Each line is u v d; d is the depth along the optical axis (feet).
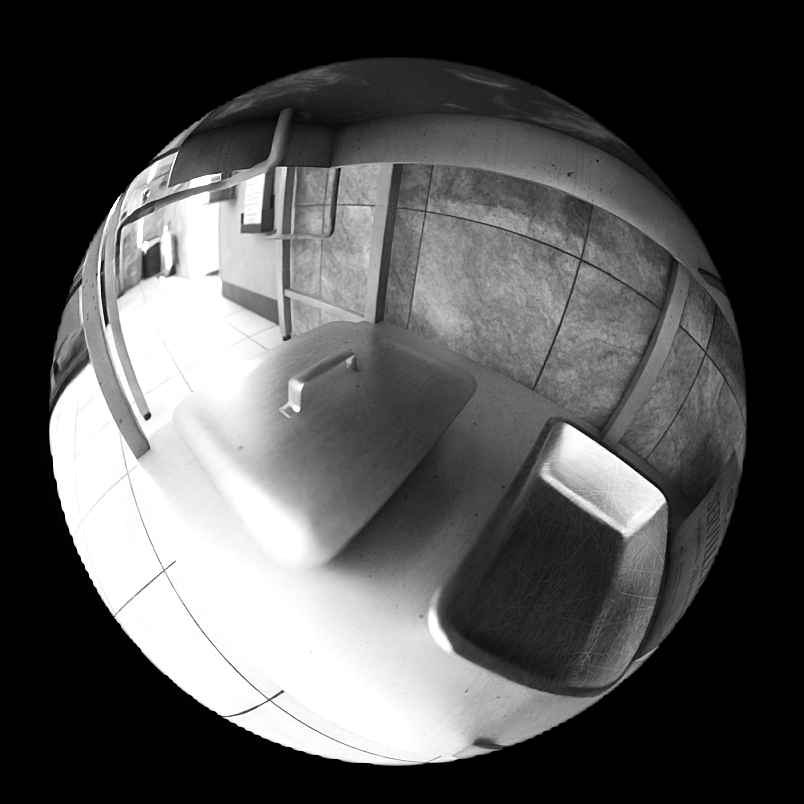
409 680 0.552
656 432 1.355
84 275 0.266
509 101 0.386
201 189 0.950
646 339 1.189
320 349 1.198
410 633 0.692
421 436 0.901
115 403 0.744
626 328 1.266
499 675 0.366
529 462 0.880
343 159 1.197
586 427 1.611
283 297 2.894
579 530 1.017
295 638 0.617
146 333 3.319
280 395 0.939
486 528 0.684
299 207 2.335
